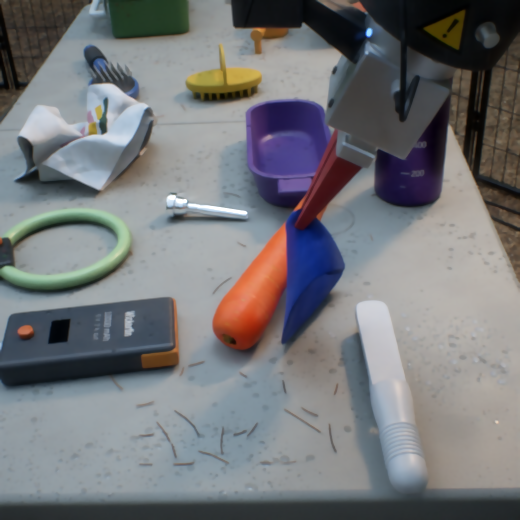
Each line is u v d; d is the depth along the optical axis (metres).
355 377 0.609
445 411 0.574
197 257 0.762
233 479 0.532
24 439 0.573
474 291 0.693
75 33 1.375
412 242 0.764
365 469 0.533
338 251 0.584
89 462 0.551
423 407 0.579
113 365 0.618
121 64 1.230
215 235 0.794
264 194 0.831
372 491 0.518
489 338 0.640
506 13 0.414
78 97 1.124
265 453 0.550
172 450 0.556
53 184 0.904
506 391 0.588
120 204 0.857
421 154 0.784
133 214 0.837
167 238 0.794
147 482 0.534
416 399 0.586
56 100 1.119
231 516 0.528
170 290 0.718
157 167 0.927
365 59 0.455
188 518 0.531
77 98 1.121
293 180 0.793
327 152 0.549
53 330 0.639
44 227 0.824
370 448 0.549
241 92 1.085
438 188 0.820
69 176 0.869
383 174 0.815
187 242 0.785
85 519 0.535
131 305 0.662
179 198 0.816
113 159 0.875
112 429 0.577
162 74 1.184
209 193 0.867
